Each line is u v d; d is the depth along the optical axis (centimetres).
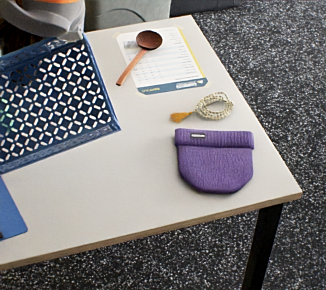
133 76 234.7
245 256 282.7
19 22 165.0
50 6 164.6
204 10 384.4
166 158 212.0
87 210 197.9
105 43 245.1
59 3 164.7
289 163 316.4
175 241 285.8
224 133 216.3
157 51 243.6
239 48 366.7
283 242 288.1
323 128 331.9
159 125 220.7
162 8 296.2
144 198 201.7
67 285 269.7
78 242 190.7
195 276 275.4
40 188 202.0
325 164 317.2
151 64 239.1
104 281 271.8
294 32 378.1
